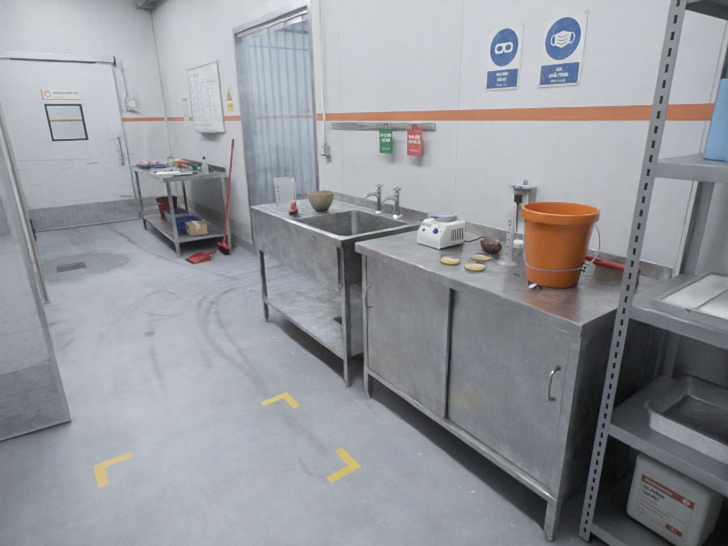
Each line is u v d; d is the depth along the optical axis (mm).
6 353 2184
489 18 2192
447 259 1998
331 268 2521
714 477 1298
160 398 2613
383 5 2760
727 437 1447
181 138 6769
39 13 6014
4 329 2155
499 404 1800
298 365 2934
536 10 1996
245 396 2618
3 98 5968
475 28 2266
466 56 2343
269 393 2643
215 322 3570
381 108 2964
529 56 2065
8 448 2234
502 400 1783
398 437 2265
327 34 3284
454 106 2472
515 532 1742
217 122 5383
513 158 2238
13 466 2117
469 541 1708
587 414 1601
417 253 2113
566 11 1893
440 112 2560
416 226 2663
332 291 3607
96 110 6588
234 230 5695
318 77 3488
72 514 1854
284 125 8365
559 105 1997
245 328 3460
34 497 1941
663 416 1437
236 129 4999
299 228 2725
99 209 6918
